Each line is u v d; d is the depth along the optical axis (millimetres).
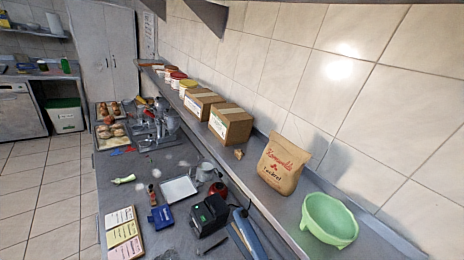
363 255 466
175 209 966
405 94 451
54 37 2441
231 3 917
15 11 2179
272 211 527
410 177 468
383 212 524
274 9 718
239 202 1079
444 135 413
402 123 463
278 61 739
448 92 400
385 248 495
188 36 1355
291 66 694
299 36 650
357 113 538
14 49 2307
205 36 1161
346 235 468
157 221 875
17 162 2050
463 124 393
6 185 1808
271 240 896
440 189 431
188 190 1085
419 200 461
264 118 849
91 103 1768
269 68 782
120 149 1286
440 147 422
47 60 2493
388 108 480
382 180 514
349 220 486
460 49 382
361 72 516
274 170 574
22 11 2206
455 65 389
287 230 483
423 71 424
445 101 405
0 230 1488
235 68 966
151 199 974
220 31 993
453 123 401
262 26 779
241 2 859
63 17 2402
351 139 561
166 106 1522
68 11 2095
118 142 1342
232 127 731
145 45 2358
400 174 481
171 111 1364
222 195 1042
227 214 903
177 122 1383
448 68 396
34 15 2267
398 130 471
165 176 1151
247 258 775
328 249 460
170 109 1392
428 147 434
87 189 1901
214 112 807
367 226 545
